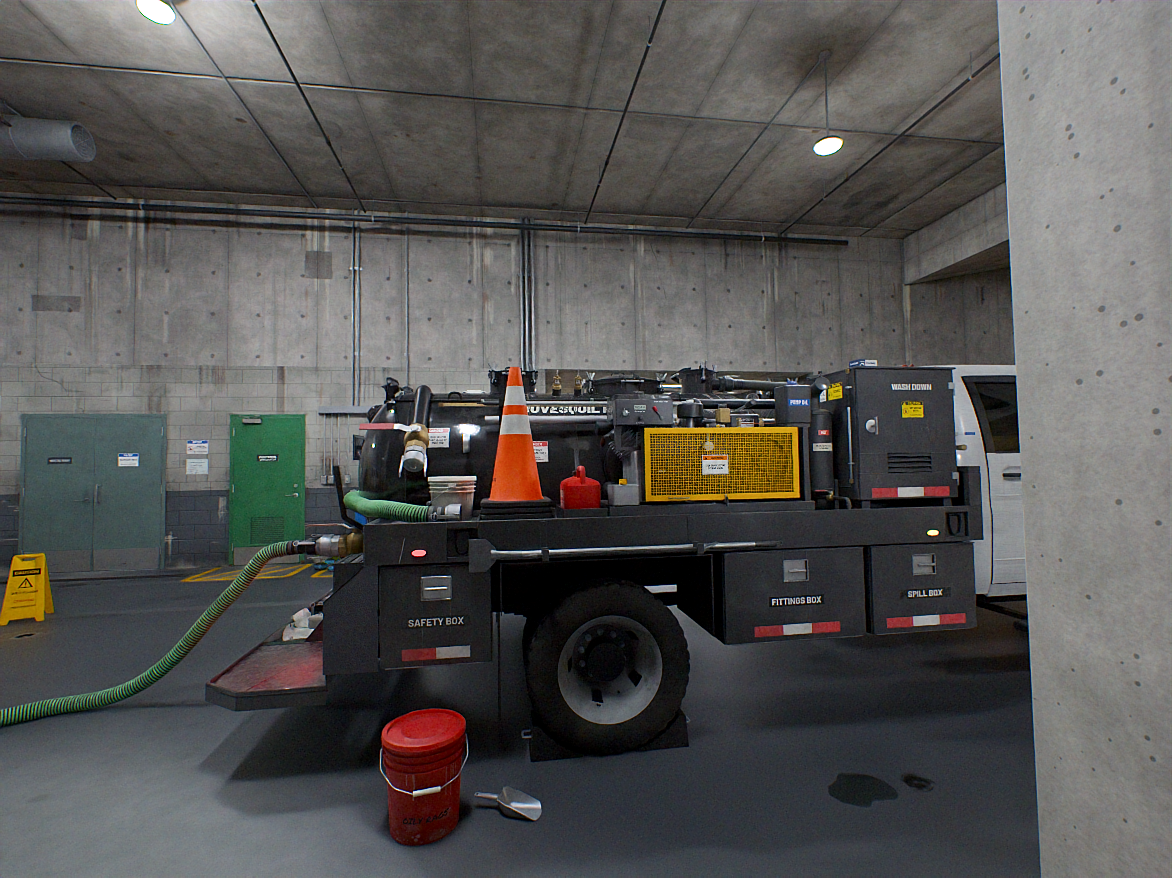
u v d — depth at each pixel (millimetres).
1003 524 3164
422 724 2179
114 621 5054
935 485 2932
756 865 1880
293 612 5271
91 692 3440
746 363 9146
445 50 5118
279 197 7854
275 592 6132
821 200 7669
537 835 2049
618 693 2747
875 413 2897
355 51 5113
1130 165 791
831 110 6087
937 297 9762
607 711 2656
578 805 2225
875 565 2811
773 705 3106
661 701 2633
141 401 7719
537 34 4945
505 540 2520
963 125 6400
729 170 7320
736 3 4644
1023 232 953
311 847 2004
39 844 2043
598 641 2789
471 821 2136
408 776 1999
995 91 5813
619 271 8879
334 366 8138
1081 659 864
